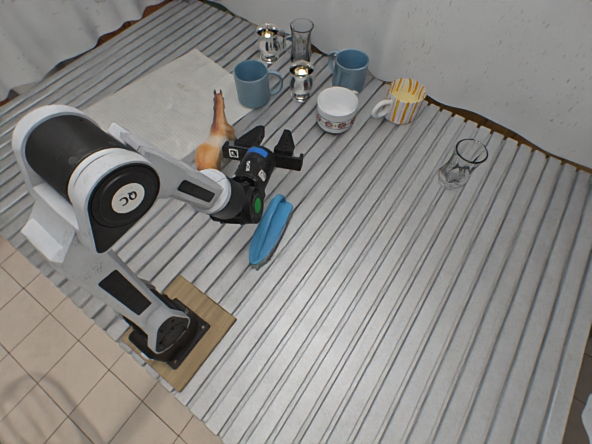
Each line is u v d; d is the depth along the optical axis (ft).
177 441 3.928
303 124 2.696
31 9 2.681
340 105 2.711
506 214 2.304
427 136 2.637
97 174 0.671
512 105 2.527
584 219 2.268
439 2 2.301
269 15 3.227
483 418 1.689
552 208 2.310
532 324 1.921
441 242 2.178
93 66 3.063
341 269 2.082
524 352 1.845
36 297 4.771
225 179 1.280
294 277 2.055
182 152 2.545
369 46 2.885
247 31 3.323
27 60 2.796
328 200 2.336
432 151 2.561
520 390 1.752
